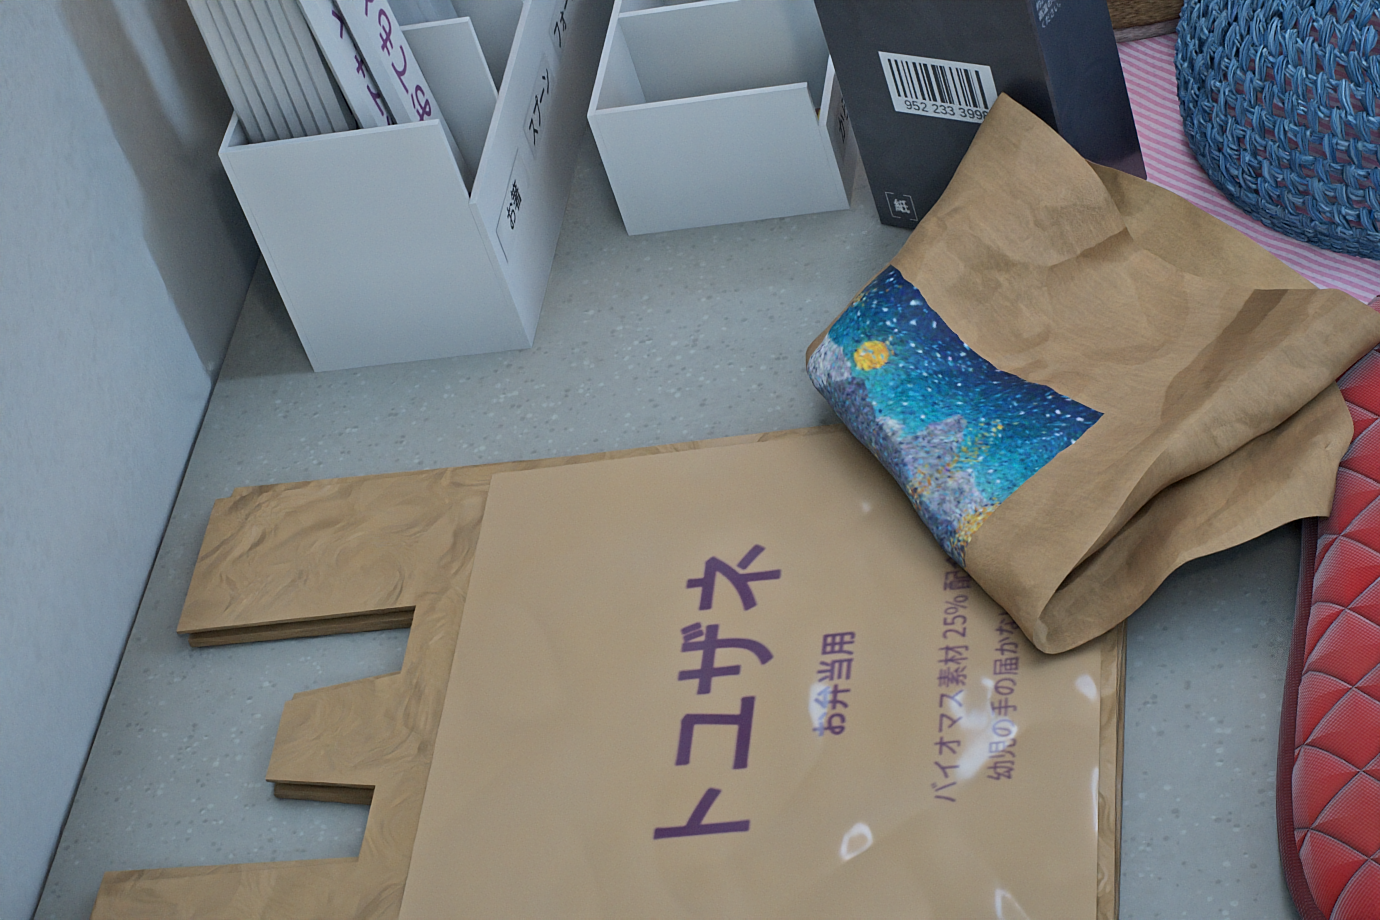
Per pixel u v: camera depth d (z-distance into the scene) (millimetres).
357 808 1109
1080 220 1156
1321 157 1154
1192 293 1149
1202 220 1166
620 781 1070
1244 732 1029
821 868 1019
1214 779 1018
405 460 1237
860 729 1058
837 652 1086
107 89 1241
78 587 1176
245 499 1228
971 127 1196
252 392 1293
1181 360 1119
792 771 1052
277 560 1197
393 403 1264
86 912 1108
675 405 1218
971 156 1172
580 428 1223
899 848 1017
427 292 1254
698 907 1021
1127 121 1214
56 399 1174
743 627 1106
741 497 1154
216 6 1199
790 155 1262
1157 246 1181
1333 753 977
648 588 1133
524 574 1155
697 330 1247
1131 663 1063
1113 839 997
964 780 1030
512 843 1062
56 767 1146
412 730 1113
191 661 1186
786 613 1106
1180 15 1234
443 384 1264
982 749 1037
